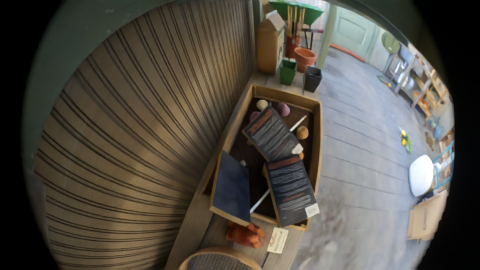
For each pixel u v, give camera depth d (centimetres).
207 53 44.5
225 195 26.0
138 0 9.5
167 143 38.7
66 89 6.1
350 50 127.2
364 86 91.6
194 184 62.3
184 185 53.5
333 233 43.1
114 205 20.1
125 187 24.2
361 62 119.5
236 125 46.4
